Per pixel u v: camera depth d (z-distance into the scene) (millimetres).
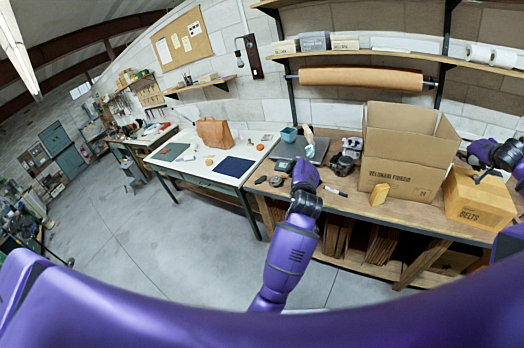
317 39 844
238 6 1061
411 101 935
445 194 668
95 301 69
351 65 912
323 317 59
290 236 499
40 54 1303
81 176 4710
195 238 1979
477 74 557
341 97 1205
